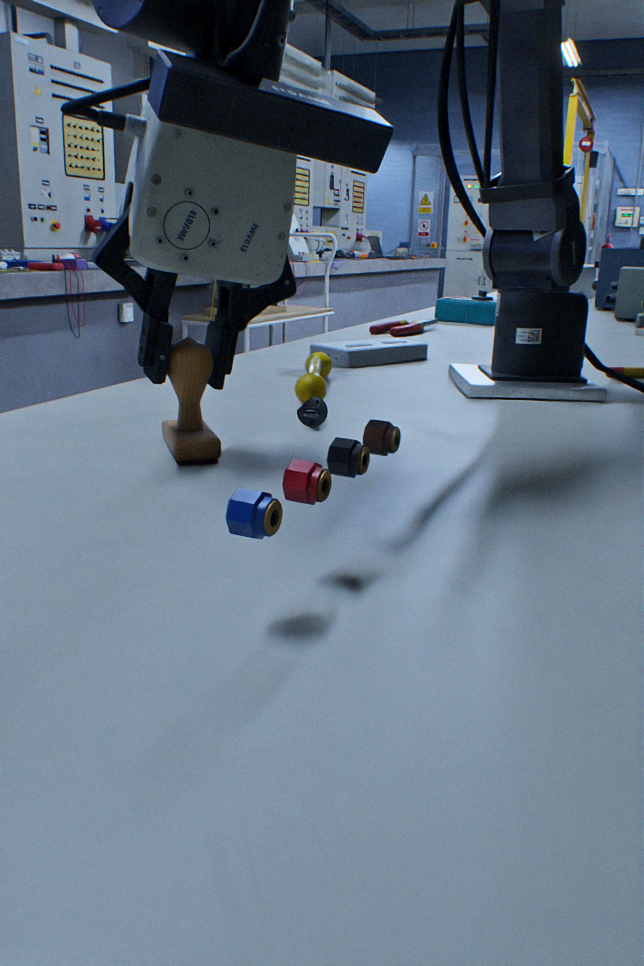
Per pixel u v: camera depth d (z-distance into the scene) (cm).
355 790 20.3
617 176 1070.6
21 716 23.0
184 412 50.4
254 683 25.1
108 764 21.0
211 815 19.3
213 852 18.1
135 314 386.2
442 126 72.2
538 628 29.3
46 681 24.9
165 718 23.2
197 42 40.9
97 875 17.3
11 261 342.1
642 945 15.8
